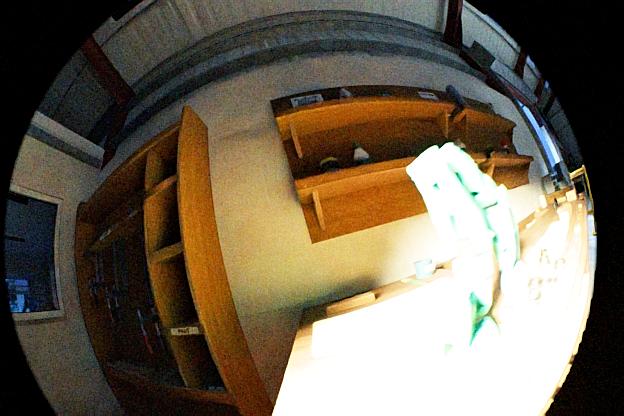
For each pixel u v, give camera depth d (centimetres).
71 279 61.3
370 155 74.3
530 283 13.6
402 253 72.1
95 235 85.4
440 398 9.4
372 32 108.1
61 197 52.4
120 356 77.9
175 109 91.7
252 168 80.6
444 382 11.0
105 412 35.9
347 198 73.7
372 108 63.9
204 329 49.2
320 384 21.4
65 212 59.0
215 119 86.0
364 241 73.9
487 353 10.4
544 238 18.2
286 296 74.8
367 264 73.1
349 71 82.3
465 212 15.1
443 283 38.7
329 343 31.0
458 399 7.8
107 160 112.6
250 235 78.1
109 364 58.4
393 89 76.5
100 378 53.9
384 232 73.5
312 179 58.4
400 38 105.0
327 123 71.8
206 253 63.4
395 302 40.8
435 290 36.9
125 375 51.3
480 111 54.2
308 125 71.0
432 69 78.5
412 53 95.9
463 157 15.1
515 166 64.3
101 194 64.8
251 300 75.8
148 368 65.0
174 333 51.8
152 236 59.2
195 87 111.7
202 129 76.3
